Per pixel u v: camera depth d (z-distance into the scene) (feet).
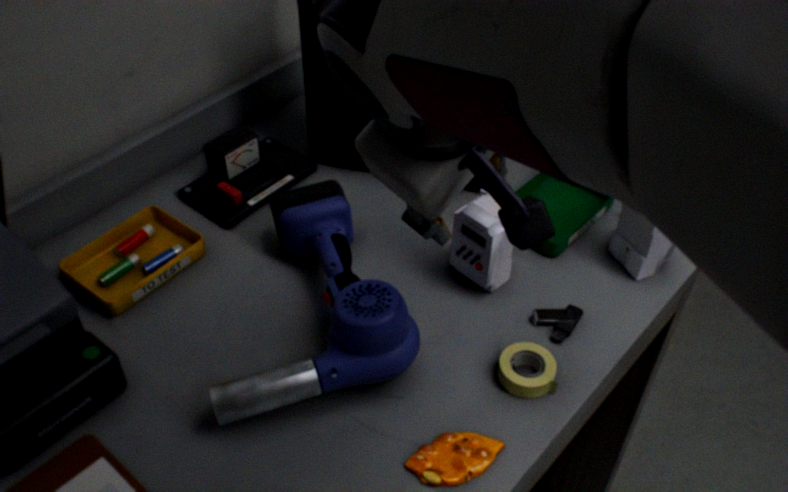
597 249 3.033
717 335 6.606
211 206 3.100
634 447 5.829
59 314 2.357
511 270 2.943
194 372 2.583
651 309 2.821
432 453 2.361
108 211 3.125
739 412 6.068
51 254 2.950
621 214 2.899
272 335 2.699
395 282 2.887
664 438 5.889
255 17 3.372
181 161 3.334
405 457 2.378
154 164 3.226
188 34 3.140
